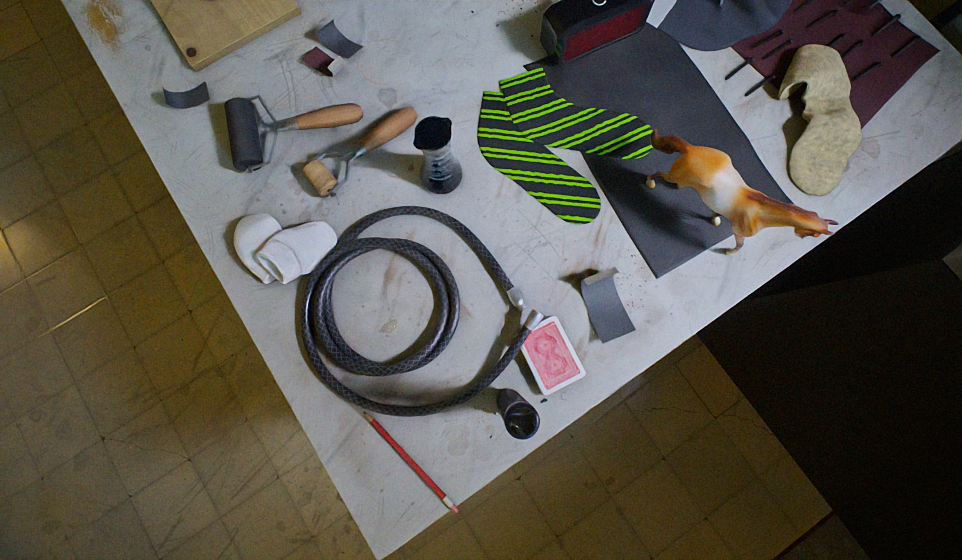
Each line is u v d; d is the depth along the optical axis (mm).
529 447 608
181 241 1532
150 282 1505
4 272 1513
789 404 1223
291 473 1388
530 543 1348
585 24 644
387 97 709
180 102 705
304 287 651
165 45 729
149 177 1578
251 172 667
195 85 715
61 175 1580
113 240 1534
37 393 1436
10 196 1566
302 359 631
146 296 1496
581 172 684
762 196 536
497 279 652
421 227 668
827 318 909
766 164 686
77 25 736
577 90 710
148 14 740
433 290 650
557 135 693
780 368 1159
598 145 687
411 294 649
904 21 733
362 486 599
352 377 626
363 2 743
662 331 637
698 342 1461
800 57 692
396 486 599
